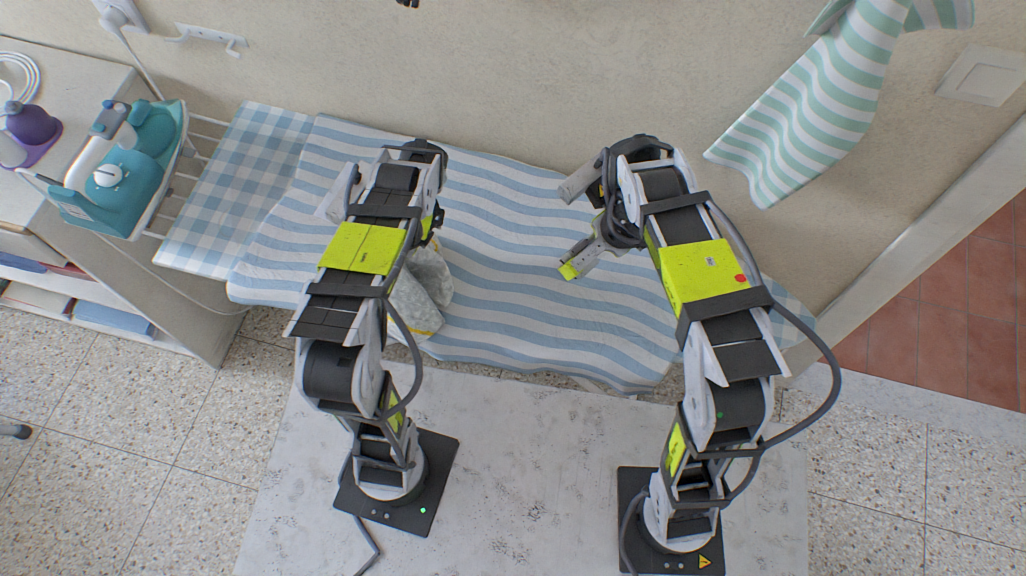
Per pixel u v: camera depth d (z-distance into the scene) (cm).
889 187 113.4
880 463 190.4
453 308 114.9
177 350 197.4
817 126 94.7
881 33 80.7
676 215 72.5
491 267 118.2
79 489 188.5
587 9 97.8
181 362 203.8
